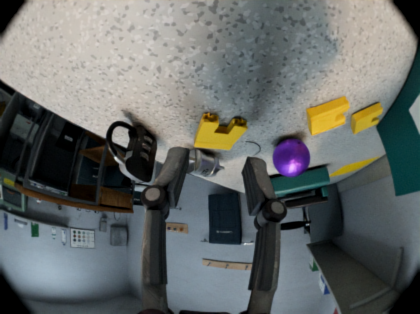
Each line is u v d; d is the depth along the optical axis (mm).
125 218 2195
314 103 87
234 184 378
